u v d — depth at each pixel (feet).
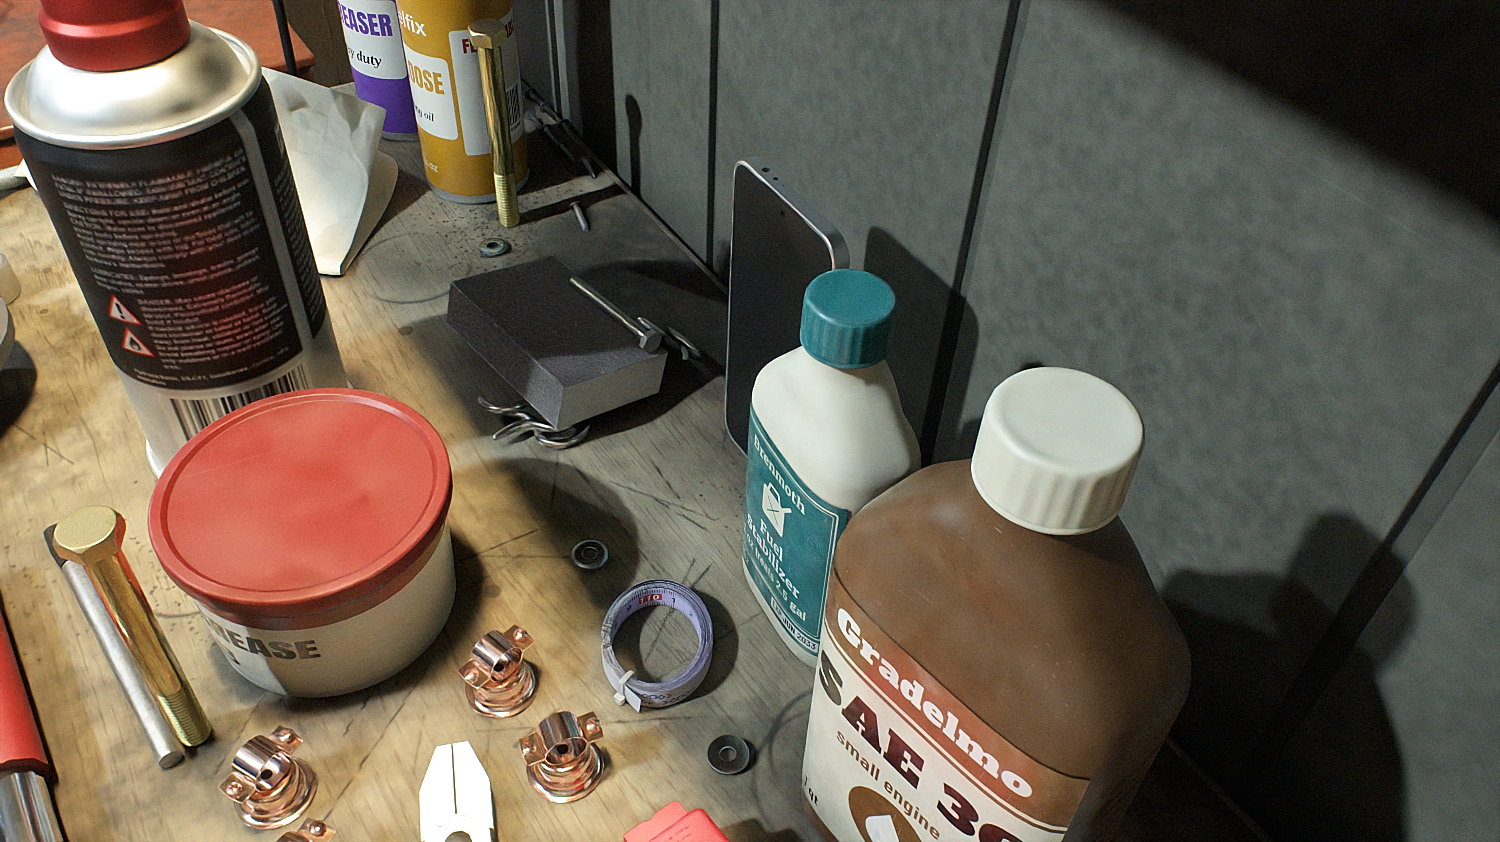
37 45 3.064
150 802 1.509
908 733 1.185
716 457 1.975
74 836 1.474
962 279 1.718
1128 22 1.281
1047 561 0.994
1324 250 1.177
